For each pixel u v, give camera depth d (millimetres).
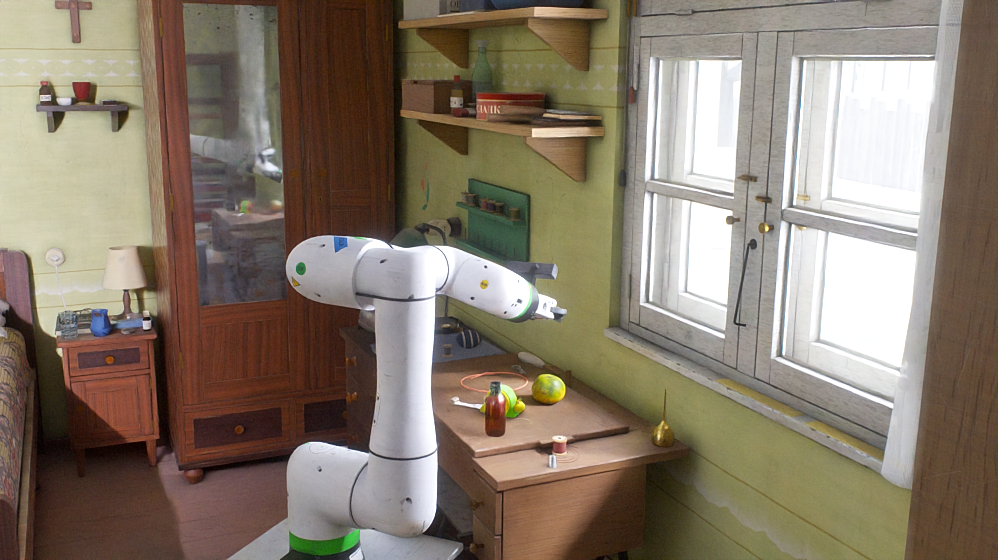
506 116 2423
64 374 3623
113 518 3404
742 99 1954
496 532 1954
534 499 1973
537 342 2838
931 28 1523
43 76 3745
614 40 2324
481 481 1998
